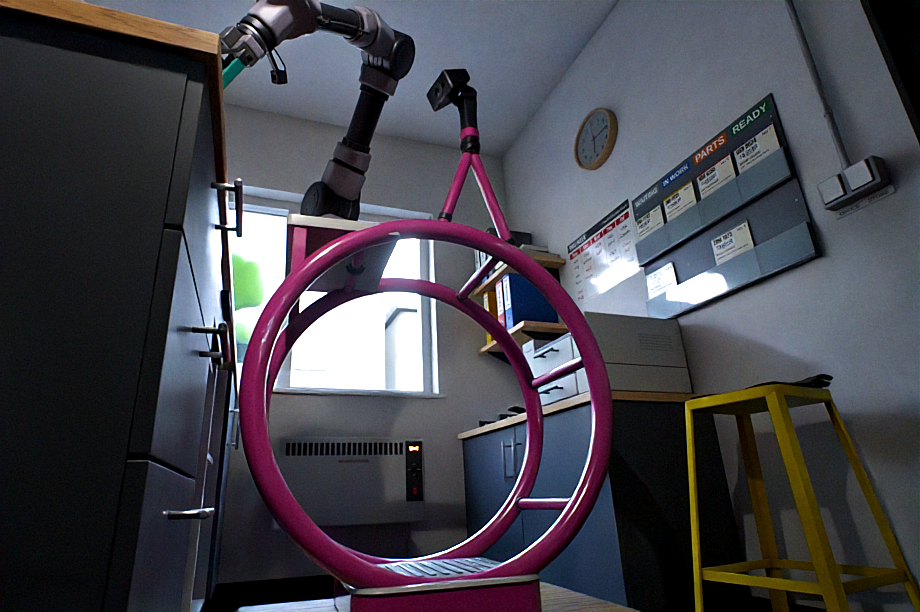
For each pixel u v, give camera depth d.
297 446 2.508
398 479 2.619
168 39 0.587
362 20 1.143
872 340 1.377
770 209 1.679
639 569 1.543
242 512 2.426
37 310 0.465
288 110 3.174
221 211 0.922
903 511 1.282
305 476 2.476
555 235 2.931
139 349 0.482
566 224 2.832
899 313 1.324
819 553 1.094
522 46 2.781
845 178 1.427
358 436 2.720
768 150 1.692
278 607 1.173
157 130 0.558
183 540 0.785
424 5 2.528
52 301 0.471
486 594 0.942
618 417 1.694
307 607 1.161
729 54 1.891
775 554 1.471
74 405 0.451
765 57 1.749
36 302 0.466
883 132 1.392
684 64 2.098
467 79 1.296
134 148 0.543
